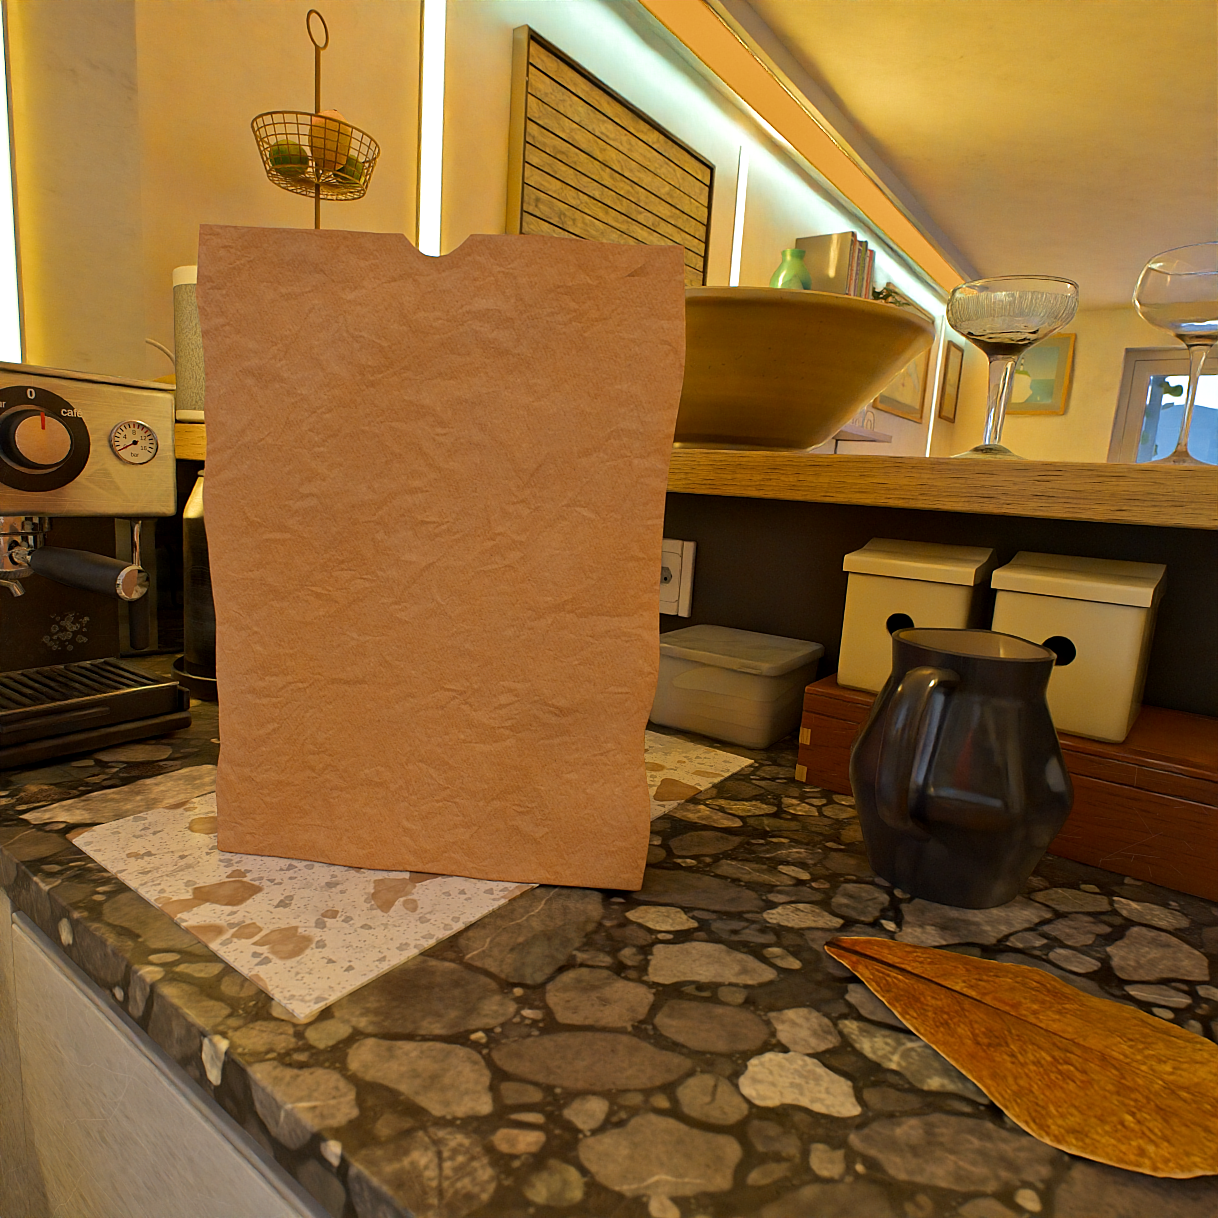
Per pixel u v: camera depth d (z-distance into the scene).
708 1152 0.283
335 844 0.460
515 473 0.420
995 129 2.379
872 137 2.483
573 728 0.440
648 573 0.424
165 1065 0.391
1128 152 2.475
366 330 0.407
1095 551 0.669
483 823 0.447
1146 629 0.535
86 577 0.543
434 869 0.459
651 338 0.405
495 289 0.402
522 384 0.412
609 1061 0.324
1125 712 0.525
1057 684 0.546
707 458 0.706
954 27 1.880
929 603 0.592
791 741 0.755
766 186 2.563
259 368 0.420
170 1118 0.389
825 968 0.397
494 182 1.632
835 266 2.671
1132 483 0.521
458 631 0.435
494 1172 0.270
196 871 0.448
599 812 0.444
